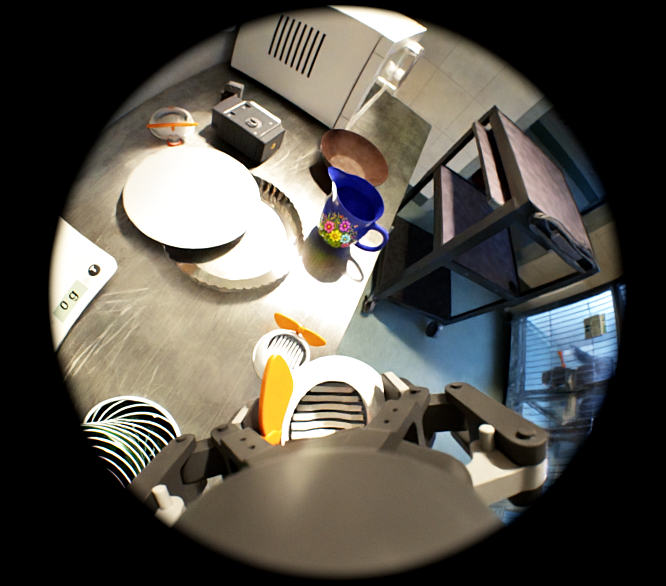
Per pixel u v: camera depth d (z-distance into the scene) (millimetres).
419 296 1568
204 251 403
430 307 1575
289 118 599
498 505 1287
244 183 444
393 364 1548
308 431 158
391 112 827
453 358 1775
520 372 1723
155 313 342
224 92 488
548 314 1844
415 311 1540
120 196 370
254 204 438
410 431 96
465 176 1845
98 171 363
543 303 1937
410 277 1214
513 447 65
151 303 344
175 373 328
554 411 1734
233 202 422
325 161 537
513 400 1651
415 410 96
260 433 142
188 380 332
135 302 335
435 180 1287
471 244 927
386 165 609
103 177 365
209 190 410
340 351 1431
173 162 399
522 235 3001
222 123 455
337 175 422
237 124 445
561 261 2035
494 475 63
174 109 436
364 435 76
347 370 159
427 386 1598
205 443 109
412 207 2177
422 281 1626
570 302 1638
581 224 965
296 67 527
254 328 395
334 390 163
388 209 628
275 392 135
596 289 1480
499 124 933
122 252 347
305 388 148
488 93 1351
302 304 443
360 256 537
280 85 576
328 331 446
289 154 554
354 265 522
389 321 1648
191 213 384
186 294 369
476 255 1156
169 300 356
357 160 636
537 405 1650
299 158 563
